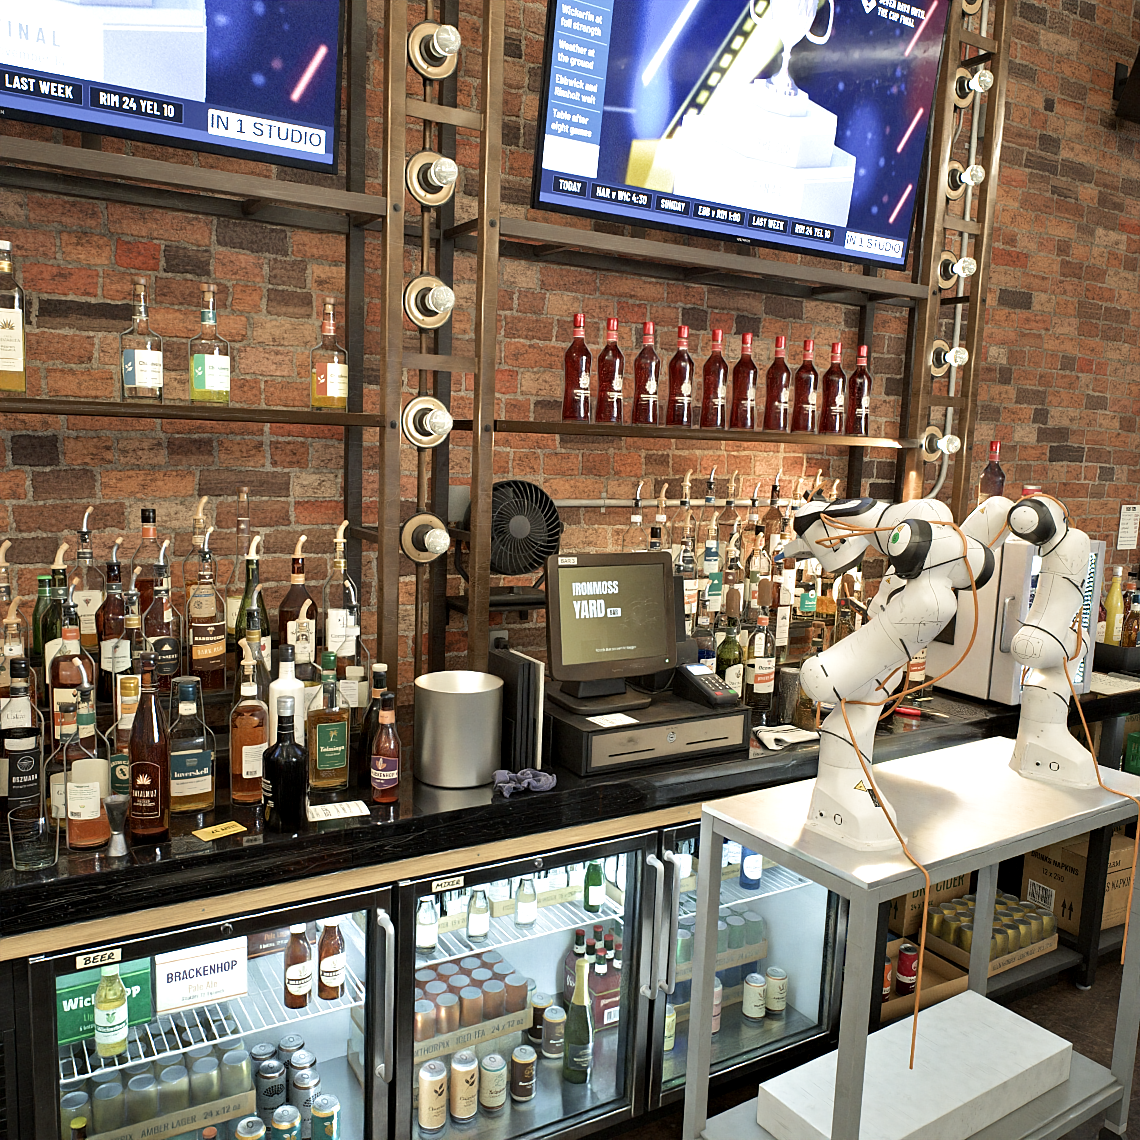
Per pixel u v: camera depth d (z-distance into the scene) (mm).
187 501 2484
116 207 2316
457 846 2190
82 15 1942
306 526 2645
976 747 2822
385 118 2295
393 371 2367
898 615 1997
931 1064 2524
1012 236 3920
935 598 1951
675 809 2475
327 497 2664
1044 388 4151
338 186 2567
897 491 3709
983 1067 2520
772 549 3331
